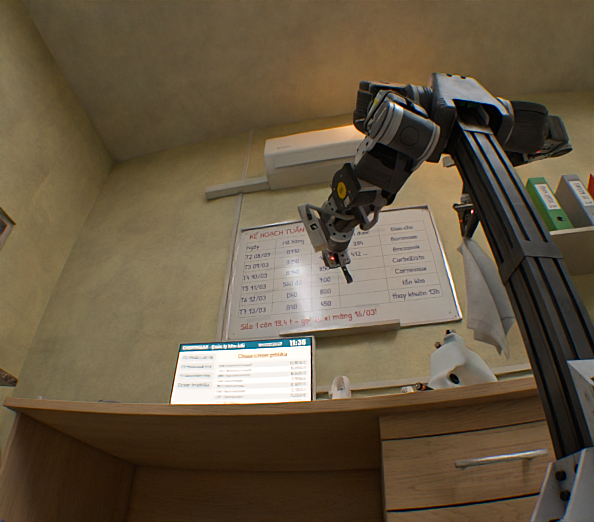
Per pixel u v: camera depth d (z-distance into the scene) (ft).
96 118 8.677
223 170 8.197
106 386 5.461
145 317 6.133
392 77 7.767
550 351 1.195
